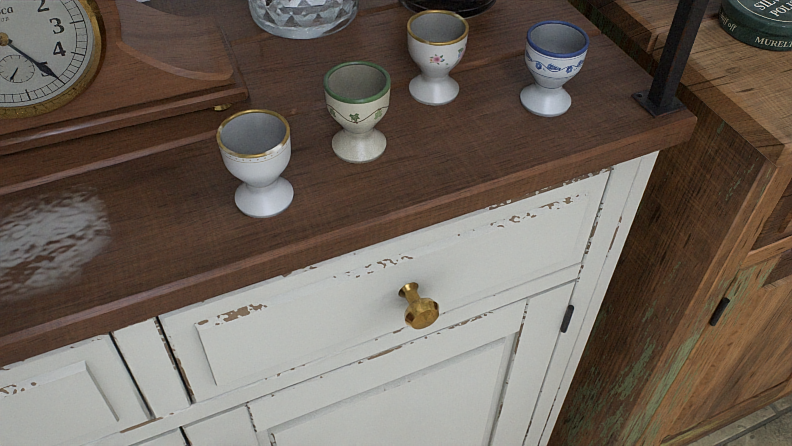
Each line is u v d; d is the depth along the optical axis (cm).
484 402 86.6
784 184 63.0
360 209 52.1
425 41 55.5
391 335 66.7
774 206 65.4
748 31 62.4
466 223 59.1
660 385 87.9
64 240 49.9
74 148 56.2
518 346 79.5
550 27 57.9
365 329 63.0
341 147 55.5
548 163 55.7
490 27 68.1
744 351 92.9
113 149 56.2
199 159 55.5
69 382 51.5
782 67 61.1
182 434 64.5
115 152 55.9
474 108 60.0
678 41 55.3
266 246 49.7
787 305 87.2
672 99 59.9
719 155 63.5
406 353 70.1
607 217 68.2
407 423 81.6
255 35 66.8
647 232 76.8
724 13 64.2
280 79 62.3
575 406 105.5
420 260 59.2
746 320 84.8
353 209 52.1
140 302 47.0
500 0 71.4
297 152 56.1
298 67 63.5
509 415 92.8
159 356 54.7
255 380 62.4
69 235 50.2
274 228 50.8
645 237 77.4
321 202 52.6
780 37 61.5
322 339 61.3
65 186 53.4
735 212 63.7
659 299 78.3
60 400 52.5
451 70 63.8
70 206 52.0
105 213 51.6
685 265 72.5
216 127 58.0
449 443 91.1
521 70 63.6
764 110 57.2
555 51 59.2
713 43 63.4
